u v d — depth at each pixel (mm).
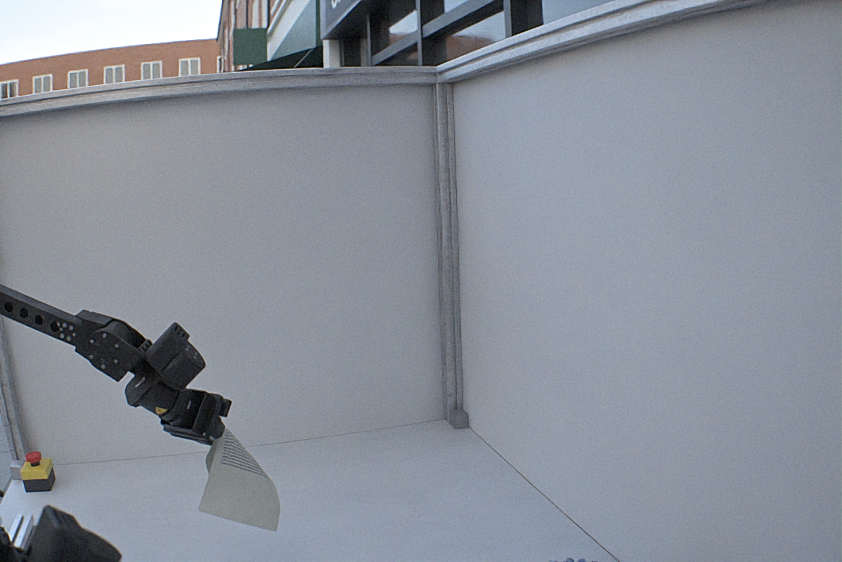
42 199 1329
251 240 1509
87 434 1442
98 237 1389
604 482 1080
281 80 1433
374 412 1674
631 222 954
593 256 1064
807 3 575
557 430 1231
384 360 1660
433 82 1546
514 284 1356
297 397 1603
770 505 704
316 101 1505
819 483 628
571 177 1103
